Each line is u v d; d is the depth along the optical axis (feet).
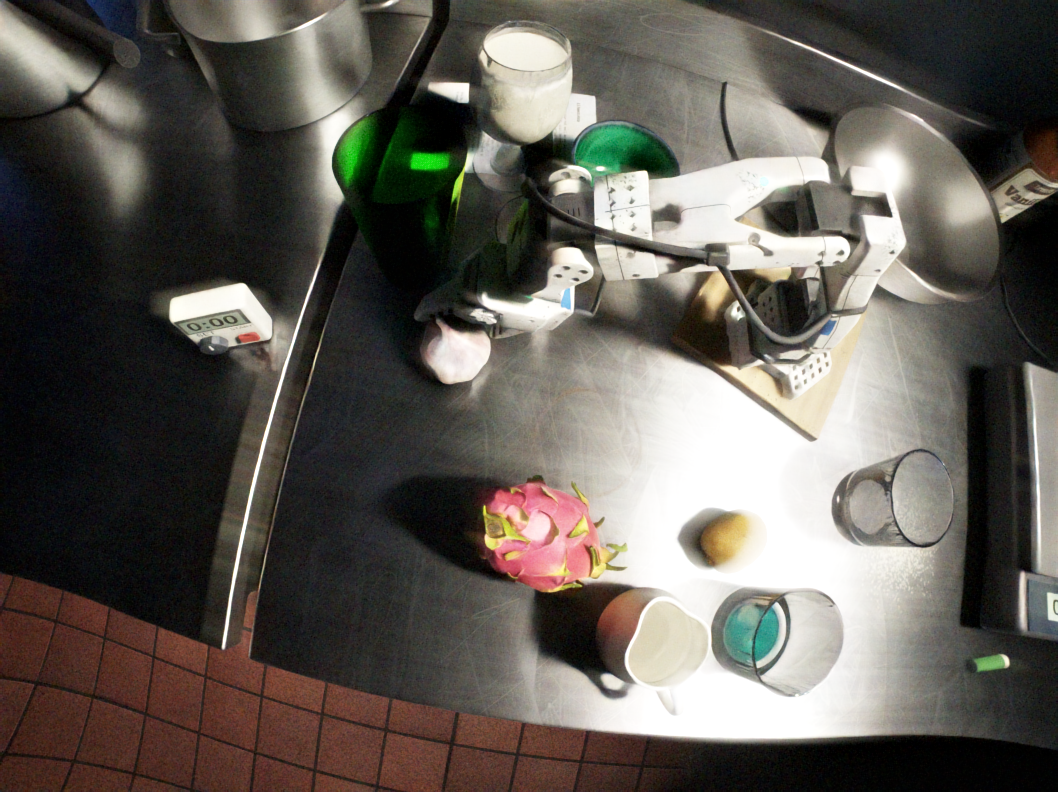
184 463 1.360
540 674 1.362
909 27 1.493
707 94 1.865
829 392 1.589
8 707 3.463
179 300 1.209
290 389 1.518
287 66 1.345
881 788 4.168
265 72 1.334
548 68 1.220
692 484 1.519
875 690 1.448
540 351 1.549
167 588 1.280
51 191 1.475
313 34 1.289
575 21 1.748
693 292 1.650
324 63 1.422
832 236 0.810
